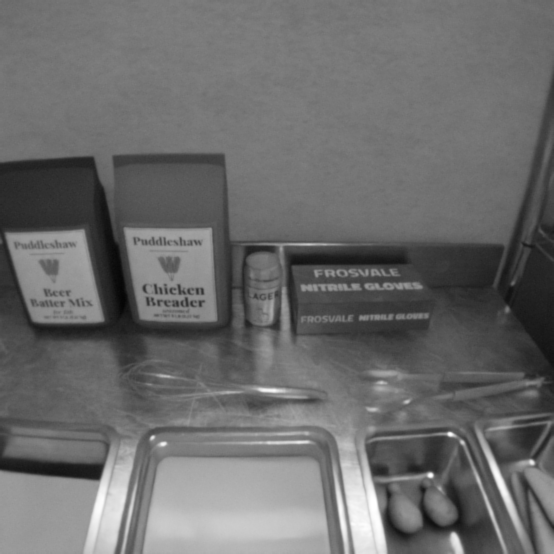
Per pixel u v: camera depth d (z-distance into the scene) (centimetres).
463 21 66.6
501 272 94.9
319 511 52.5
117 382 64.8
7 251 66.1
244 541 48.7
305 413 61.4
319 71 70.9
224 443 58.2
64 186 63.8
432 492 57.4
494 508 48.4
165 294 71.5
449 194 84.1
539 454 63.2
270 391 61.9
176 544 47.7
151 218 65.0
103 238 68.7
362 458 54.7
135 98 71.4
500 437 61.4
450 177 82.2
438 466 62.5
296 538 49.2
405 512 54.3
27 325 75.1
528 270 95.0
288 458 59.4
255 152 78.0
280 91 72.4
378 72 71.3
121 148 76.0
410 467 62.5
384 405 60.1
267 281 72.0
